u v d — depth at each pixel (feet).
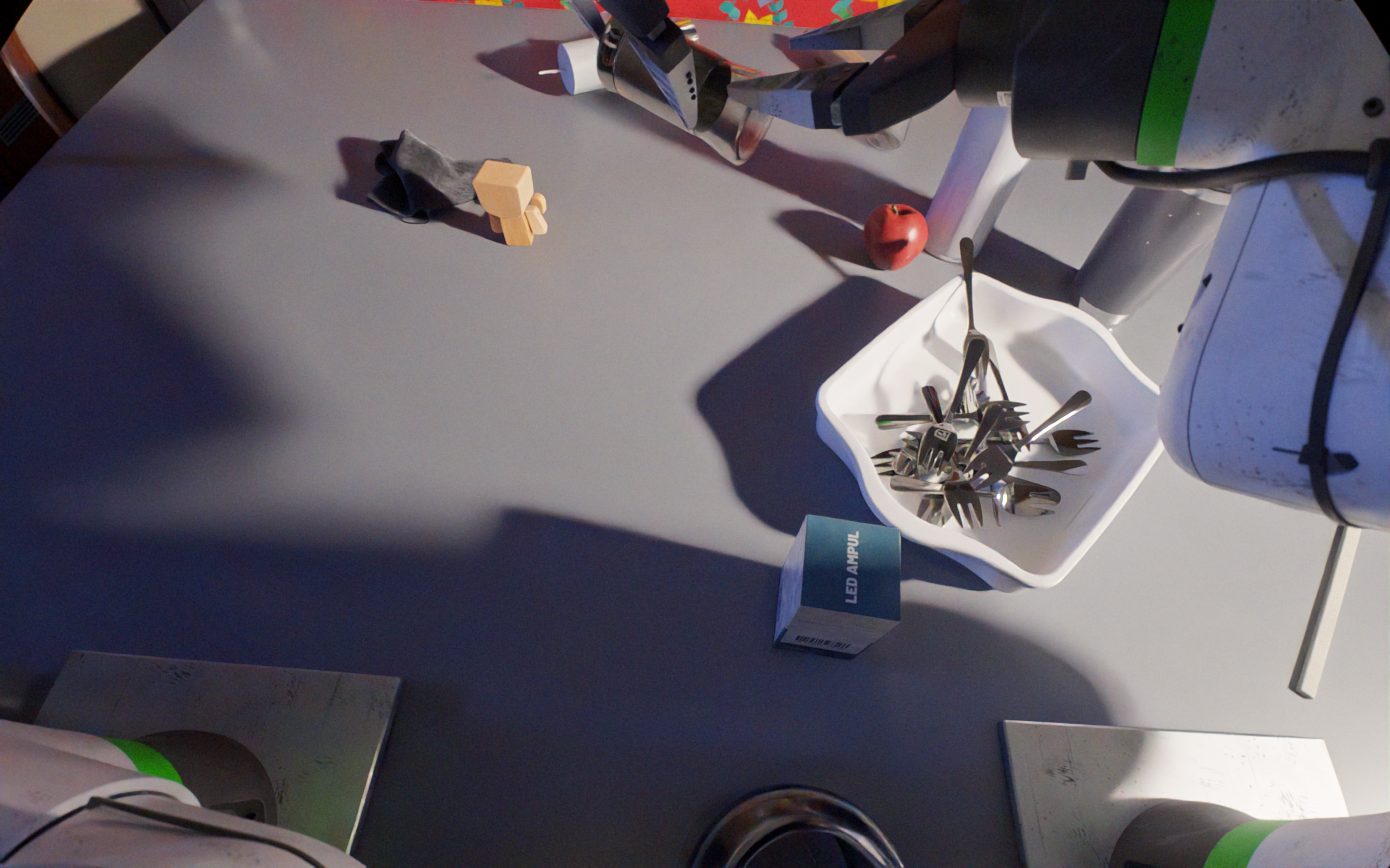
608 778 1.338
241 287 2.049
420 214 2.261
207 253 2.127
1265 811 1.313
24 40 3.695
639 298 2.087
